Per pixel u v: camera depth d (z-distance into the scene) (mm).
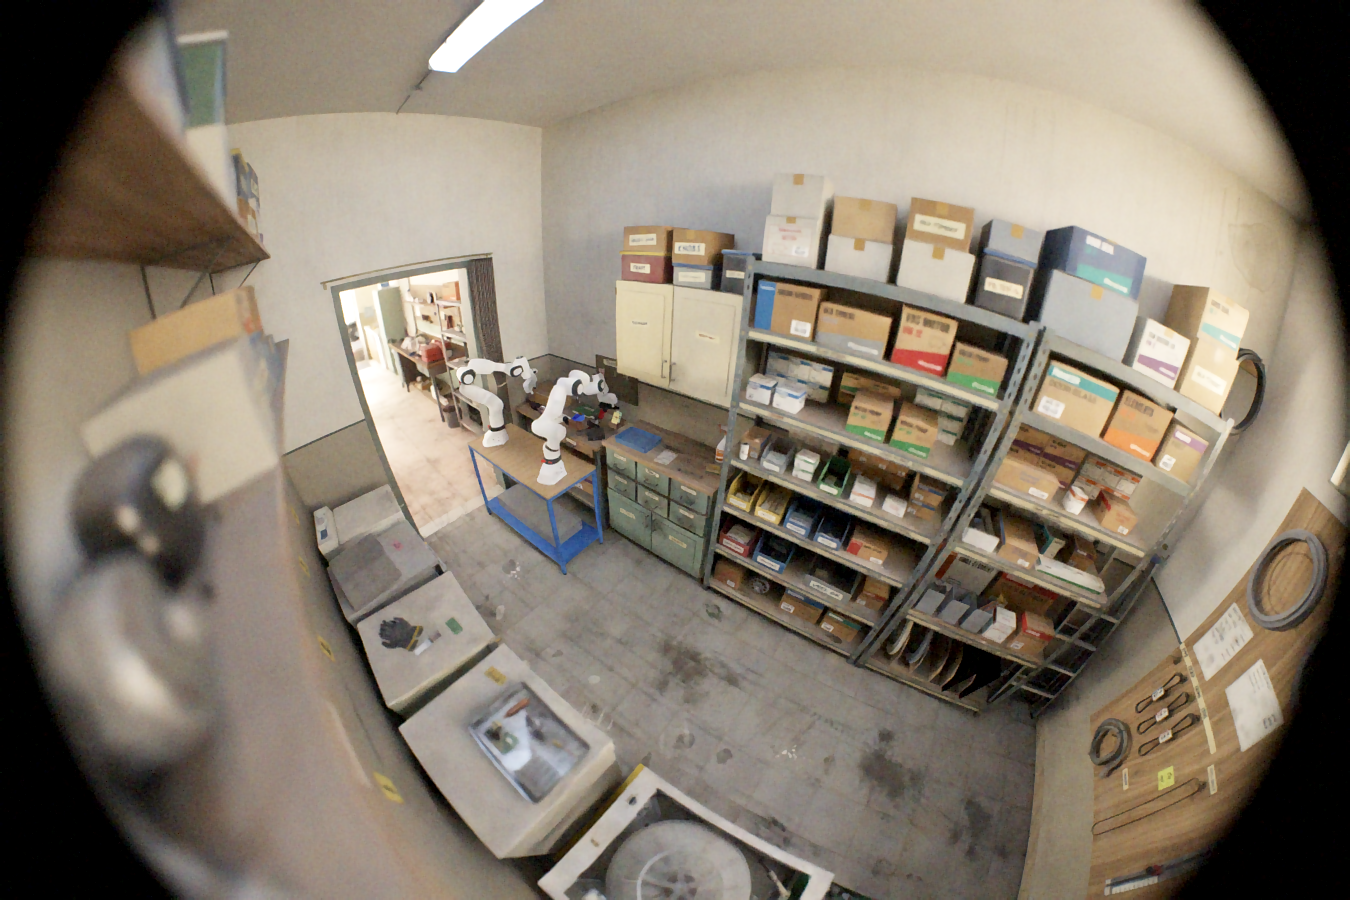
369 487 2170
